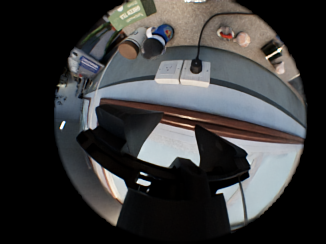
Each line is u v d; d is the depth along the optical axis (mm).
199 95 184
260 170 143
